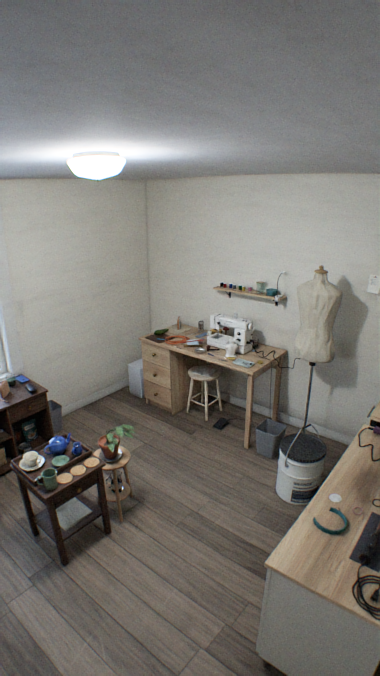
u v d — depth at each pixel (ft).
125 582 6.696
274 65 1.893
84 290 12.120
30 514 7.461
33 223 10.253
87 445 10.881
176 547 7.514
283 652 4.757
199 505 8.673
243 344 10.834
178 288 13.446
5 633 5.594
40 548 7.355
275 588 4.503
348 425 10.639
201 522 8.171
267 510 8.477
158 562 7.152
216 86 2.308
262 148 5.189
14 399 9.424
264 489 9.150
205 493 9.056
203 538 7.740
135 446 10.876
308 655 4.452
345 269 9.583
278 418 12.114
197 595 6.455
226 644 5.574
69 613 6.034
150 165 7.685
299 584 4.176
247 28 1.450
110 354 13.549
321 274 8.973
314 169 8.218
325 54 1.695
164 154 5.905
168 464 10.116
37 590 6.423
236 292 11.386
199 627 5.864
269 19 1.360
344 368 10.299
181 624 5.916
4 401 9.313
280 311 11.130
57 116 2.978
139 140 4.460
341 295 8.840
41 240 10.566
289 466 8.402
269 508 8.535
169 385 12.088
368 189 8.674
